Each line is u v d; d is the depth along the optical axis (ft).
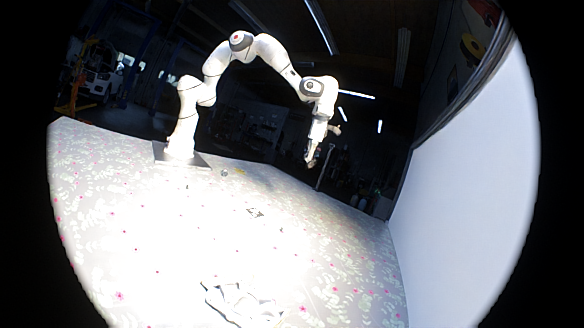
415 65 11.171
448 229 0.685
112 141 1.062
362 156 33.153
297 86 2.331
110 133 1.148
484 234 0.242
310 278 0.943
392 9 6.666
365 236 2.067
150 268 0.400
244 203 1.816
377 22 9.289
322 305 0.683
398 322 0.451
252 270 0.843
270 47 1.871
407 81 14.435
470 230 0.399
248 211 1.663
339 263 1.233
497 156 0.289
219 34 19.580
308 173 28.168
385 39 10.680
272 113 24.662
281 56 1.948
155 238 0.611
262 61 23.418
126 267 0.269
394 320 0.484
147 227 0.632
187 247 0.738
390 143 30.110
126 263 0.288
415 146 2.788
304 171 28.751
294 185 3.838
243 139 27.367
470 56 1.576
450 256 0.490
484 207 0.331
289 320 0.522
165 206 0.959
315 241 1.552
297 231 1.652
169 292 0.361
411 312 0.483
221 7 12.803
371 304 0.698
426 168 1.787
